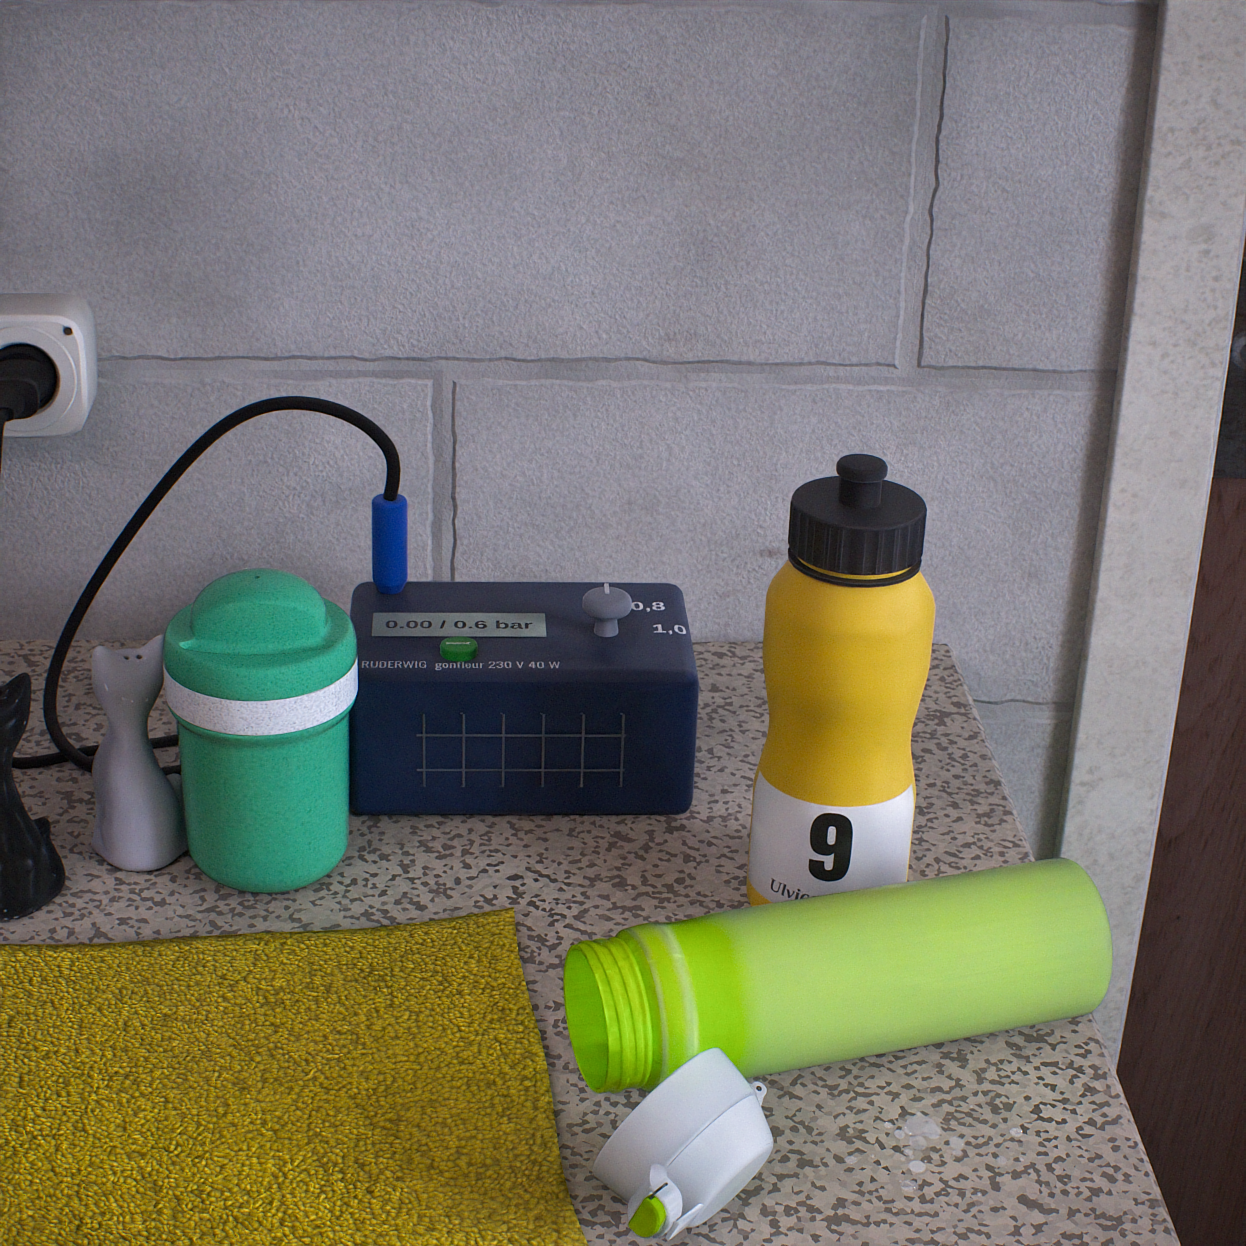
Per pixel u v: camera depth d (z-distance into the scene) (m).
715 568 1.365
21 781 1.180
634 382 1.308
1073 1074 1.007
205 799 1.071
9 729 1.038
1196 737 1.630
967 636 1.399
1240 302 1.476
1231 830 1.669
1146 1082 1.769
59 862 1.082
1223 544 1.562
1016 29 1.231
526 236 1.264
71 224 1.237
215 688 1.033
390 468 1.176
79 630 1.350
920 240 1.283
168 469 1.309
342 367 1.290
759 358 1.308
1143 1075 1.766
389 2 1.197
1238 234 1.281
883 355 1.313
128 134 1.217
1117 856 1.465
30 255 1.243
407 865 1.131
